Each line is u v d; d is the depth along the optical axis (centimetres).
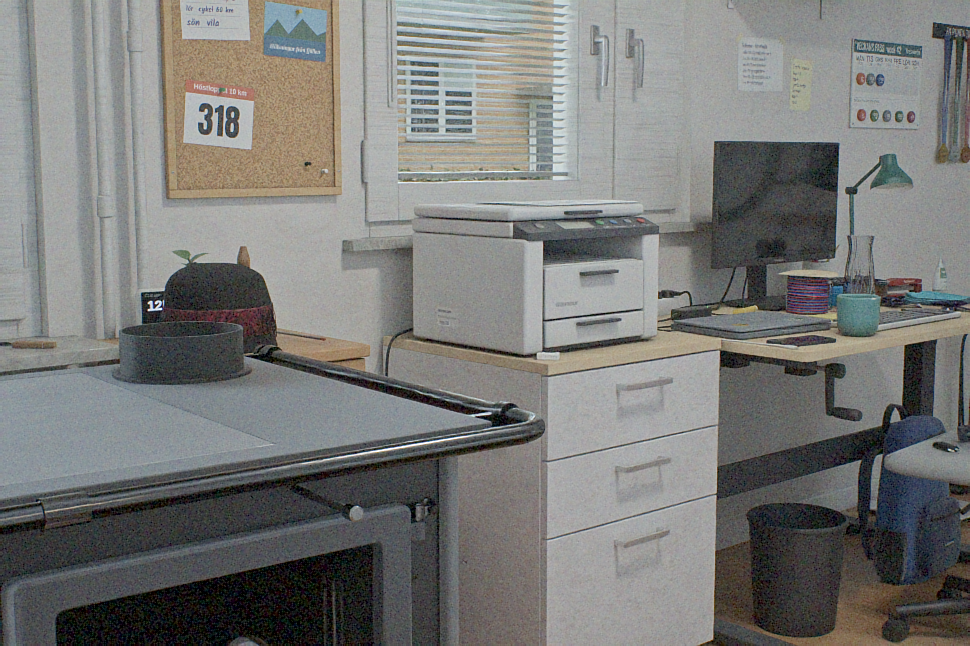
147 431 124.3
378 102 277.2
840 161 391.9
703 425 273.4
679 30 339.8
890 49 402.7
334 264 271.6
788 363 274.8
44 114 227.3
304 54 260.2
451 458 130.4
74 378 154.4
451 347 262.0
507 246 247.7
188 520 113.5
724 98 352.2
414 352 271.3
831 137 387.6
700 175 348.6
